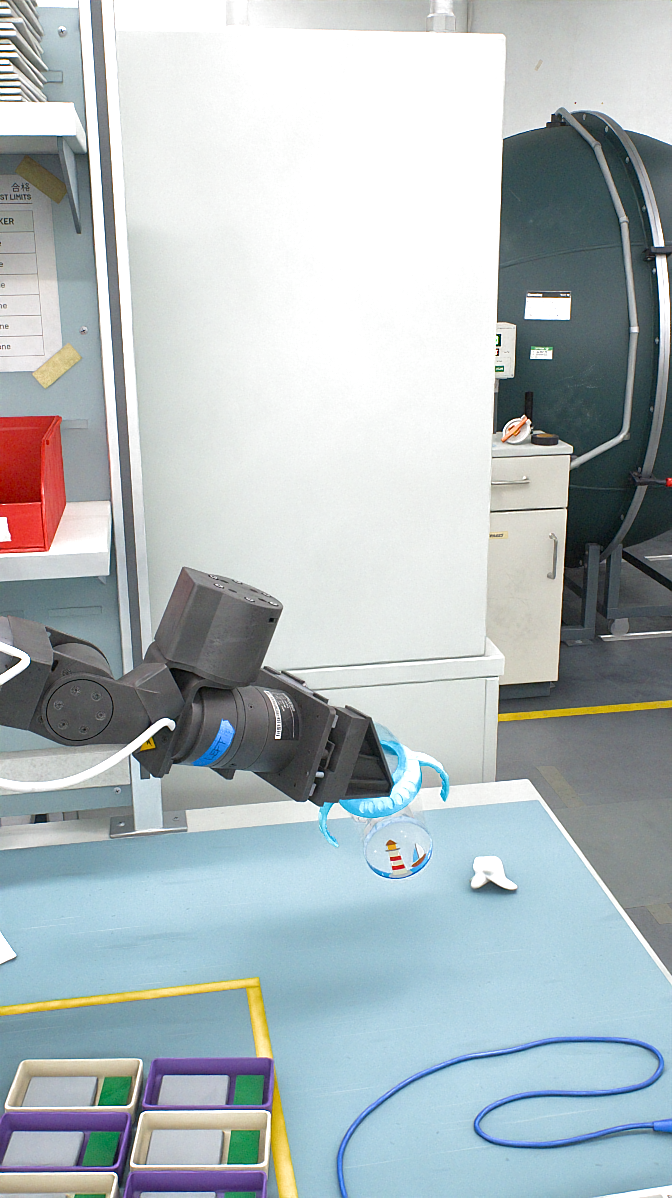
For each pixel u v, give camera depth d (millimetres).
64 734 735
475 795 1263
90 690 732
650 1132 787
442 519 1274
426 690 1334
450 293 1199
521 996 928
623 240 3361
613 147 3560
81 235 1020
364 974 957
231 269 1153
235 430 1203
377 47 1114
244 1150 761
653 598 4394
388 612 1296
